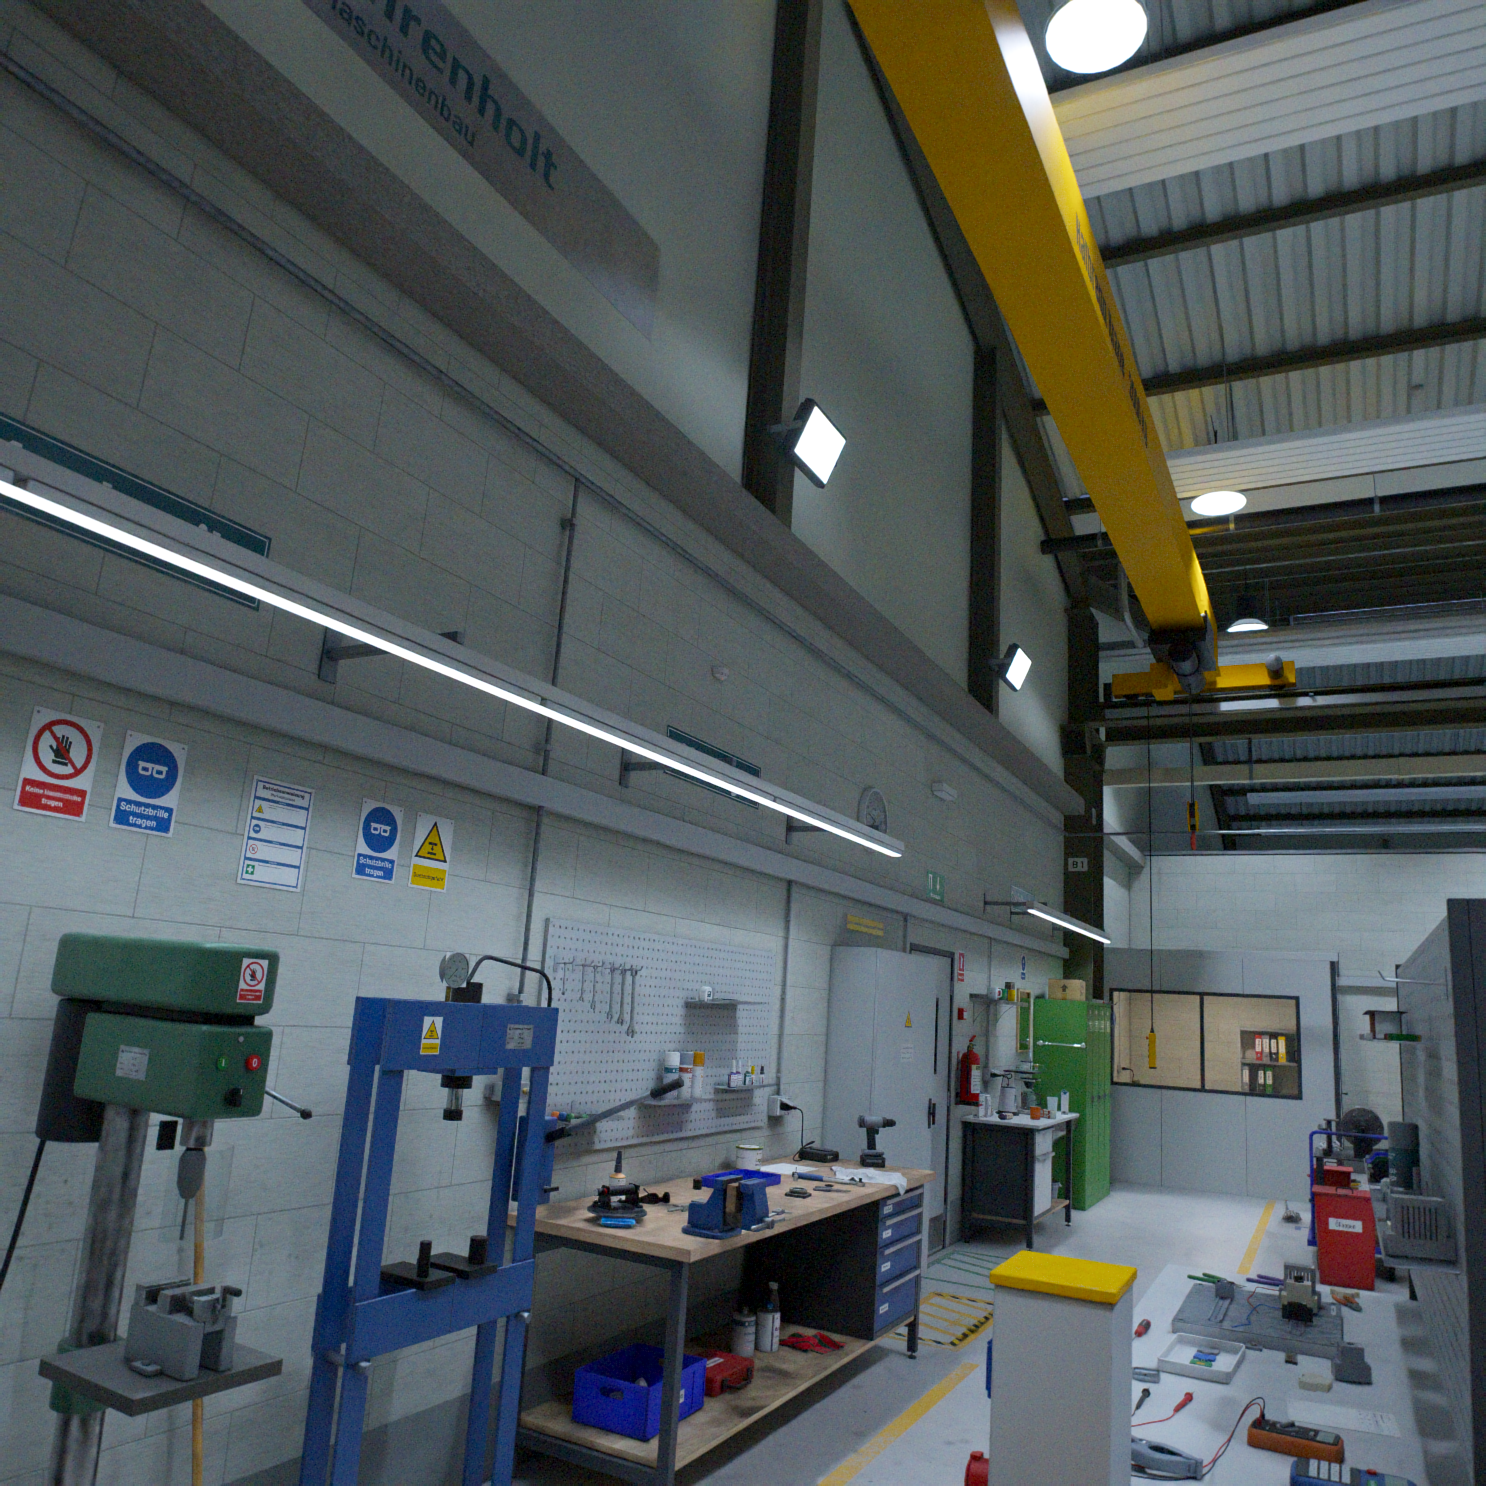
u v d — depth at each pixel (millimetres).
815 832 6149
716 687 5239
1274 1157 10952
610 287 4602
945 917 7907
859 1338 4806
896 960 6336
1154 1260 7727
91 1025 2235
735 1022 5199
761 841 5569
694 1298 4790
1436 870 13566
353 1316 2656
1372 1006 13559
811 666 6212
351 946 3226
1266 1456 1971
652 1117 4541
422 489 3577
